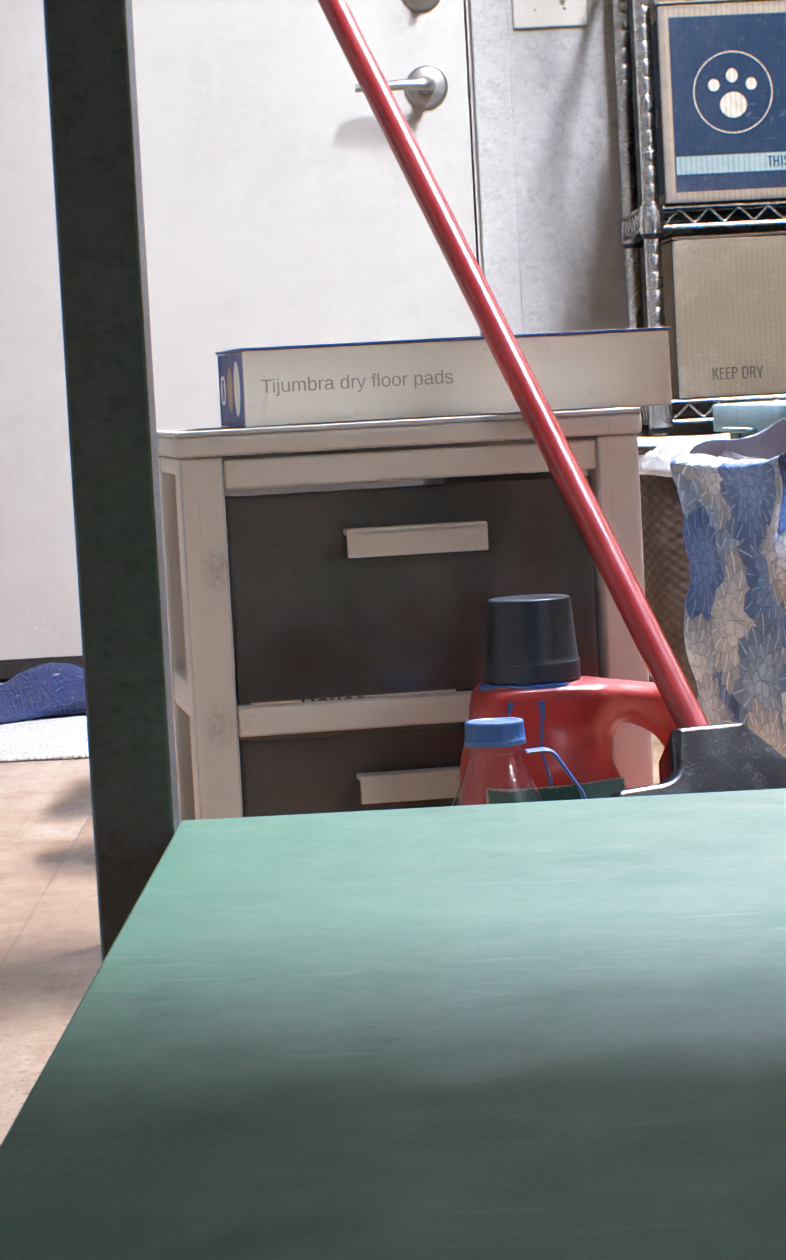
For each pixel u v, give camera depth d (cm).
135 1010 109.8
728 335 461.1
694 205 459.5
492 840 146.1
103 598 153.7
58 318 495.6
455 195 496.6
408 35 494.3
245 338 497.1
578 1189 82.5
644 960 114.2
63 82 151.6
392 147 263.3
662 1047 99.3
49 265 494.8
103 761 154.4
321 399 252.7
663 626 424.3
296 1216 81.2
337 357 252.7
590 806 155.9
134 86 154.2
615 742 250.6
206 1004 110.2
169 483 260.5
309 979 113.9
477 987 110.8
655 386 257.6
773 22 456.6
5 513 497.7
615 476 249.0
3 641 499.4
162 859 145.4
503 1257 76.4
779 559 314.1
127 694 154.1
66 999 237.2
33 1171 87.4
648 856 138.8
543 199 497.1
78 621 499.6
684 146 457.6
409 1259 76.7
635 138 496.9
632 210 491.8
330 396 252.8
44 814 345.1
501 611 237.5
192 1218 81.5
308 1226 80.2
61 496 497.9
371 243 496.7
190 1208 82.5
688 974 111.1
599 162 497.0
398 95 495.0
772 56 457.0
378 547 245.1
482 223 496.1
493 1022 104.6
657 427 462.0
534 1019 104.7
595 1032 102.1
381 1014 106.9
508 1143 87.9
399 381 253.8
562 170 496.8
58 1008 233.8
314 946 120.6
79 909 279.1
